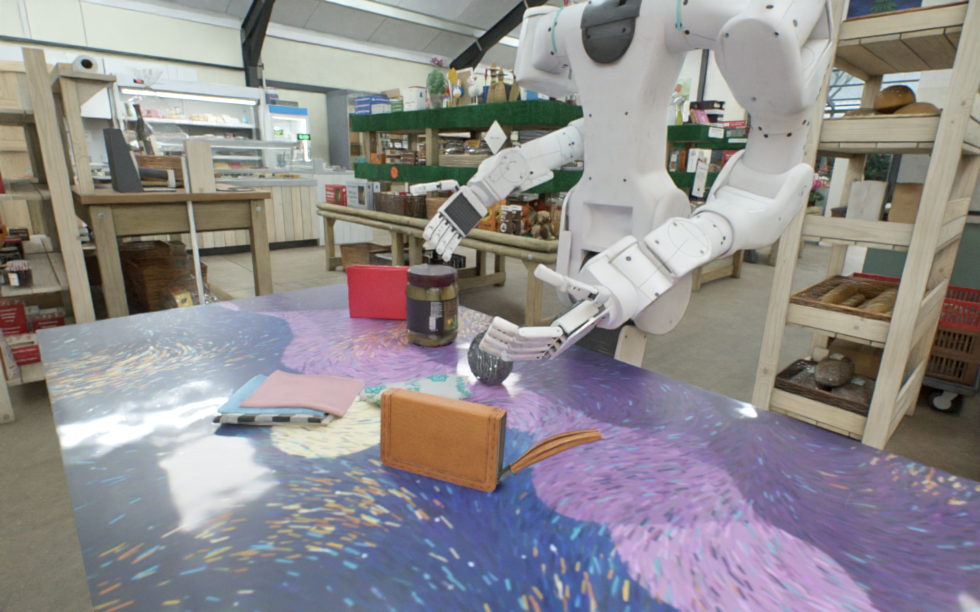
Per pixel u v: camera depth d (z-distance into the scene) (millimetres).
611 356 943
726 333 3394
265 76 8255
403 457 543
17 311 2450
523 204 3529
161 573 405
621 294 657
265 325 1001
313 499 497
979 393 2572
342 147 8844
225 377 763
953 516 498
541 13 968
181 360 821
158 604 377
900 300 1683
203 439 596
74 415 642
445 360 850
